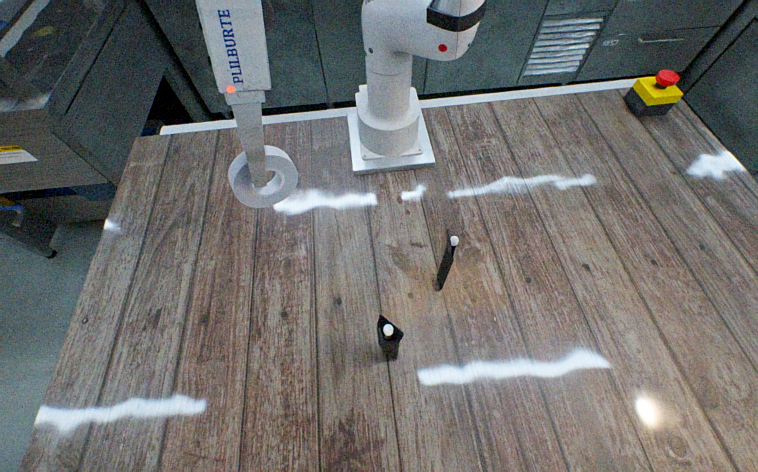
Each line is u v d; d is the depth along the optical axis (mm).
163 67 1486
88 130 1038
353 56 1665
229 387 477
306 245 593
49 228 1577
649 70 1936
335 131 739
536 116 751
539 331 509
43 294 1474
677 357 486
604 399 460
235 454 436
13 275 1524
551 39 1727
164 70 1492
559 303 531
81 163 1073
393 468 425
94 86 1080
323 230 608
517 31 1645
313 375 483
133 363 497
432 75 1809
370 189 654
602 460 425
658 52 1837
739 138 1732
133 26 1307
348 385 476
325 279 559
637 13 1631
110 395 475
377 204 636
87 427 455
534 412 454
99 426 456
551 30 1670
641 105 729
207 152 714
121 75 1211
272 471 426
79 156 1047
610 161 679
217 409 463
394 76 537
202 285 558
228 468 429
